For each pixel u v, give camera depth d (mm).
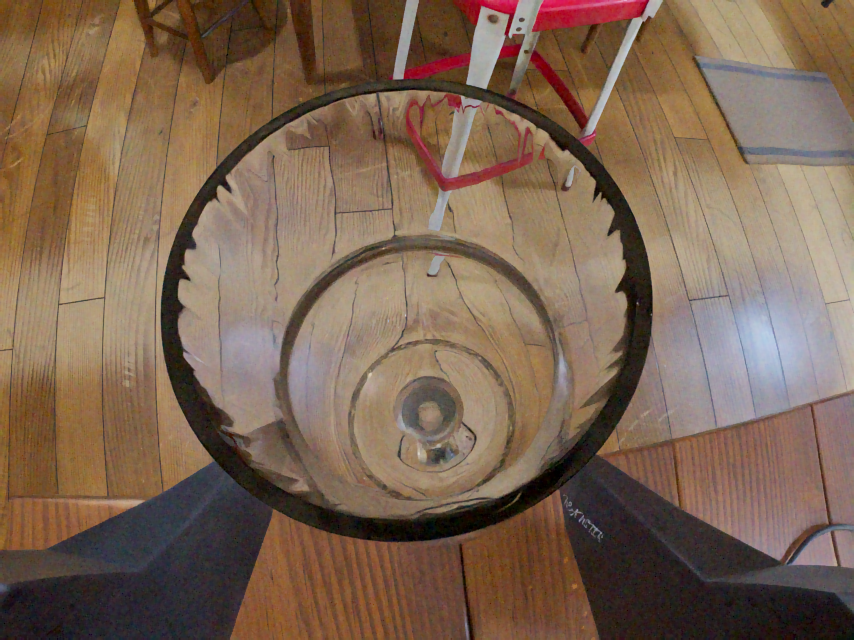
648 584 70
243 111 1154
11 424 882
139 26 1224
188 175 1091
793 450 282
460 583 244
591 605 87
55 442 886
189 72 1181
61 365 935
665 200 1197
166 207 1063
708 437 279
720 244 1180
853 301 1192
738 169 1267
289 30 1247
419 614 237
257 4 1135
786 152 1312
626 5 579
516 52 1042
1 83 1129
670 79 1340
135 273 1012
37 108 1115
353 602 236
